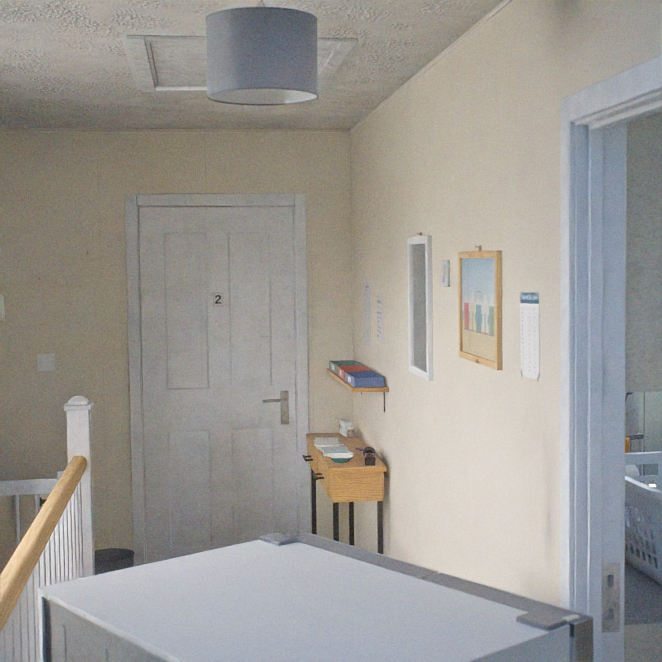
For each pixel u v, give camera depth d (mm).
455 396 3424
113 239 5418
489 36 2954
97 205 5398
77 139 5366
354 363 5410
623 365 2355
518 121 2709
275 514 5610
